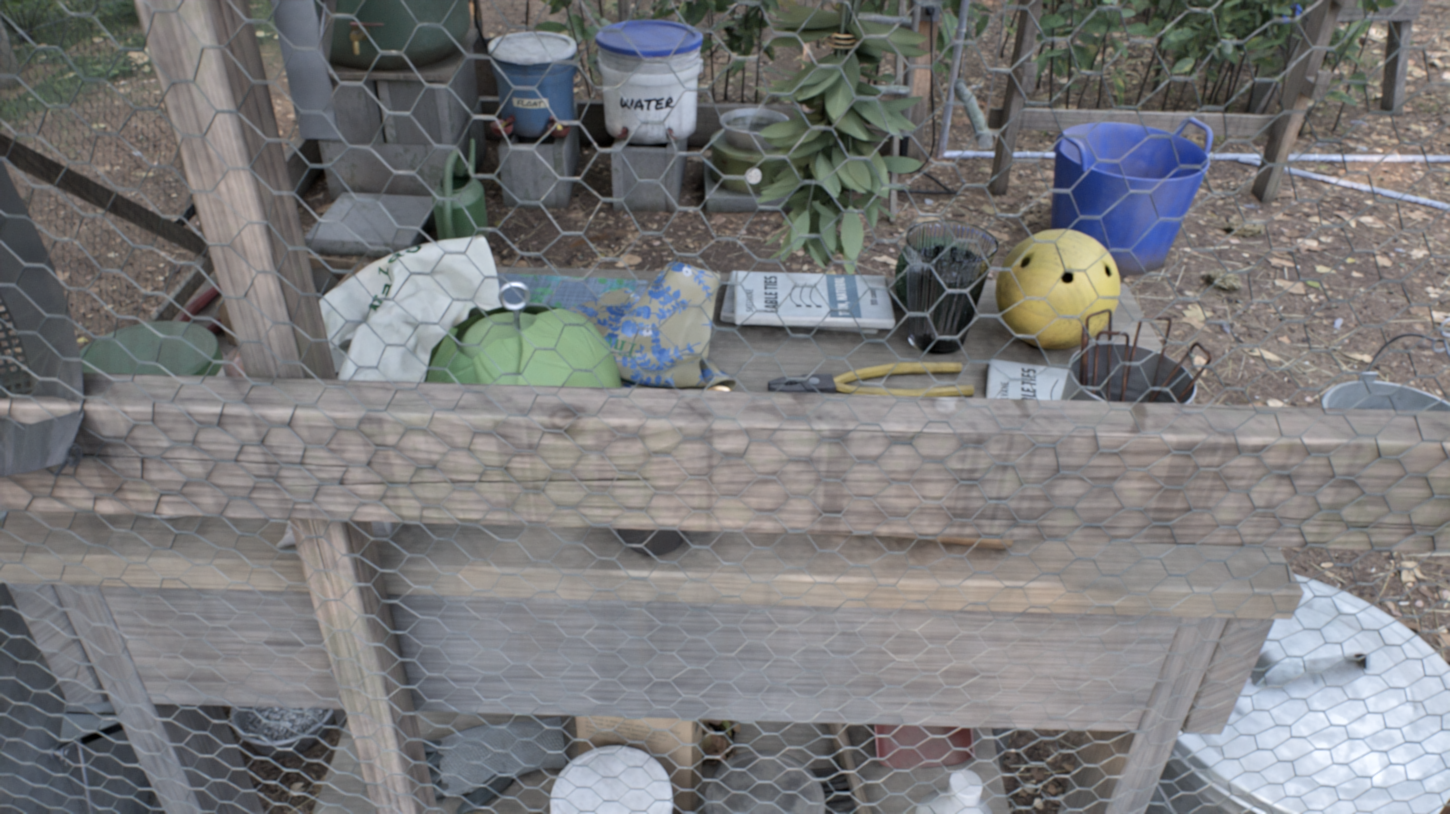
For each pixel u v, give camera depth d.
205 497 0.682
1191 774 1.226
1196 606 0.856
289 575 0.853
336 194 3.195
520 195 3.169
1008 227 3.165
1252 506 0.671
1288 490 0.663
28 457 0.644
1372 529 0.681
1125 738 0.984
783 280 1.185
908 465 0.657
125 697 0.949
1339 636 1.317
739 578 0.847
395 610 0.877
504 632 0.891
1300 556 2.046
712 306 1.103
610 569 0.848
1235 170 3.568
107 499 0.684
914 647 0.893
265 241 0.618
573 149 3.330
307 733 1.603
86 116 3.708
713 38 4.685
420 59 2.976
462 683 0.930
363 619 0.804
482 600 0.869
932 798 1.144
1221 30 3.646
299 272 0.662
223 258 0.624
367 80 2.983
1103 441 0.643
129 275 2.818
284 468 0.667
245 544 0.861
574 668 0.916
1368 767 1.172
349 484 0.674
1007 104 3.218
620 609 0.872
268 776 1.604
